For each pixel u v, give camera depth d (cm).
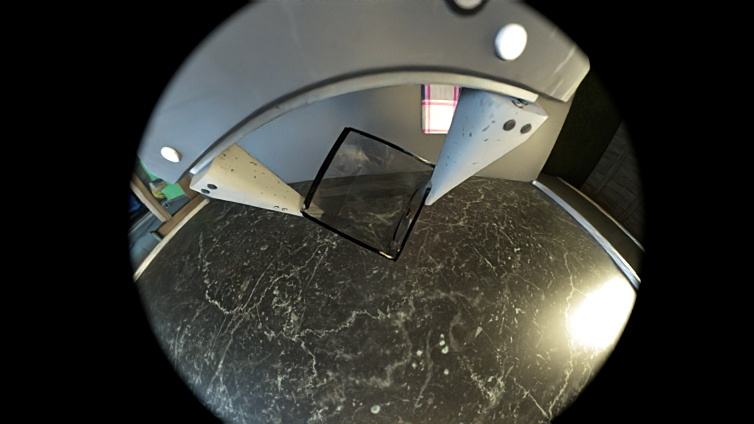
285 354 8.9
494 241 20.2
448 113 27.5
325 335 11.2
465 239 21.0
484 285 14.8
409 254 19.3
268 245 20.2
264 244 20.4
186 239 19.6
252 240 21.0
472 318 12.0
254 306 12.2
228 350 7.0
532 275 14.4
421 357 9.7
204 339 6.5
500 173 40.3
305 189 35.4
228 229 23.3
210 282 12.8
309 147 32.4
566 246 17.1
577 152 80.6
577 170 100.3
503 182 39.1
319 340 10.7
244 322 10.3
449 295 14.5
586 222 20.0
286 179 38.6
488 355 8.7
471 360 8.7
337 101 24.9
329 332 11.5
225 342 7.5
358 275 17.0
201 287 11.6
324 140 31.7
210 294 11.4
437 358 9.5
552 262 15.2
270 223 24.8
